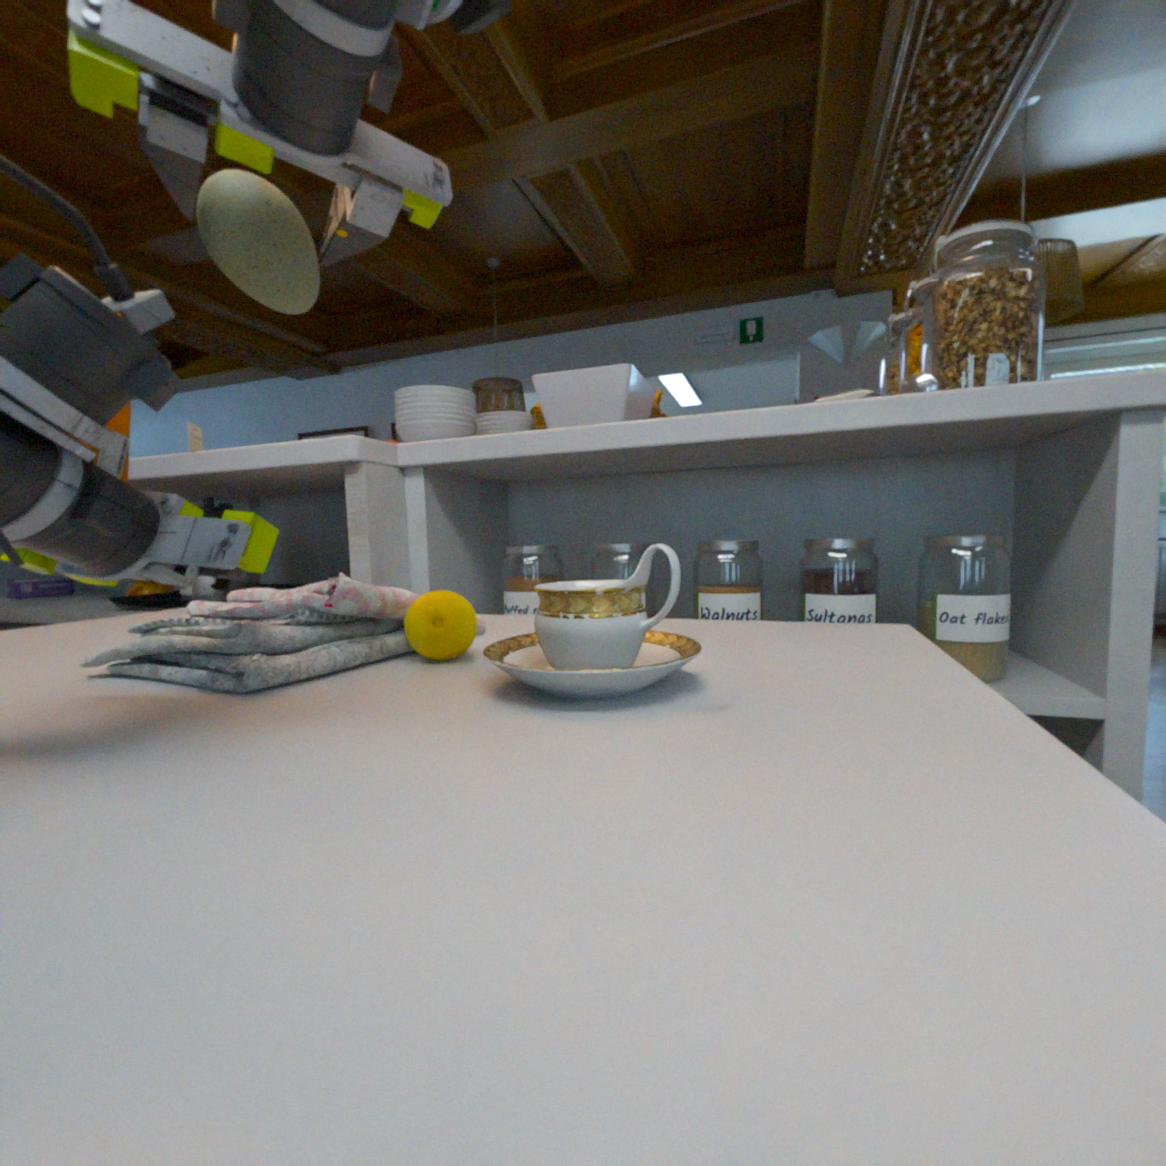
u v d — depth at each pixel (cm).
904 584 102.9
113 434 28.4
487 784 24.1
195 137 26.8
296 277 35.0
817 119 242.1
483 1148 9.7
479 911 15.9
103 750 29.4
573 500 122.8
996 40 193.6
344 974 13.7
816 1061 11.1
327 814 21.8
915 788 22.6
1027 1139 9.6
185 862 18.7
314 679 43.4
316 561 148.0
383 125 276.8
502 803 22.3
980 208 324.7
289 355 501.1
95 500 28.5
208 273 411.3
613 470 112.0
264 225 32.7
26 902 16.9
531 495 126.0
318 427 572.4
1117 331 436.5
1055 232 329.6
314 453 90.9
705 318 438.9
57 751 29.4
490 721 32.3
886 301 397.5
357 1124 10.2
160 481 109.2
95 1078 11.2
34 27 200.4
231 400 607.9
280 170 286.4
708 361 457.3
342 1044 11.8
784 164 316.3
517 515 127.6
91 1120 10.4
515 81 229.0
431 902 16.3
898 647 49.1
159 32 24.7
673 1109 10.3
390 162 30.5
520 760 26.5
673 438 81.5
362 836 20.1
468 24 28.4
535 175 289.8
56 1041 12.1
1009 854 17.9
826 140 254.4
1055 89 220.8
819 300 408.1
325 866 18.3
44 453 27.1
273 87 25.0
